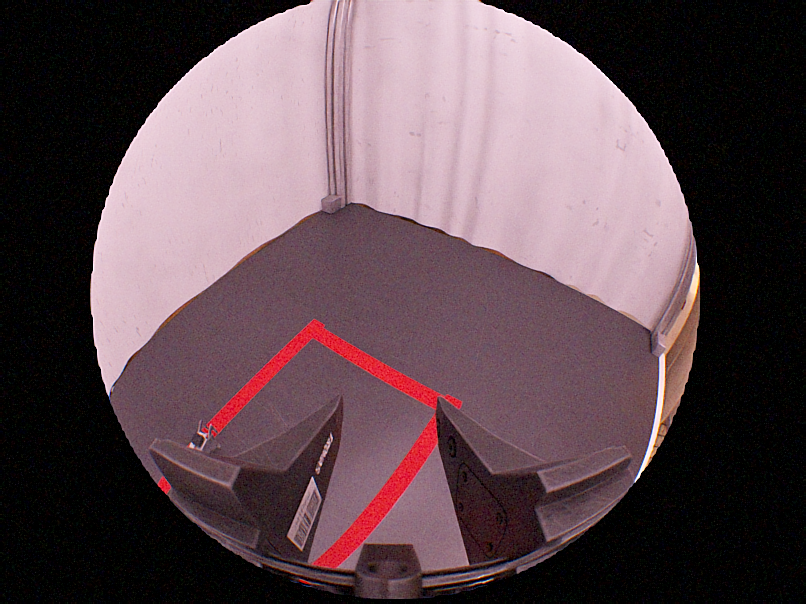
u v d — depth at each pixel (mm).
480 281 606
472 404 411
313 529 73
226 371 426
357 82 592
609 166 410
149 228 389
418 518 289
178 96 281
